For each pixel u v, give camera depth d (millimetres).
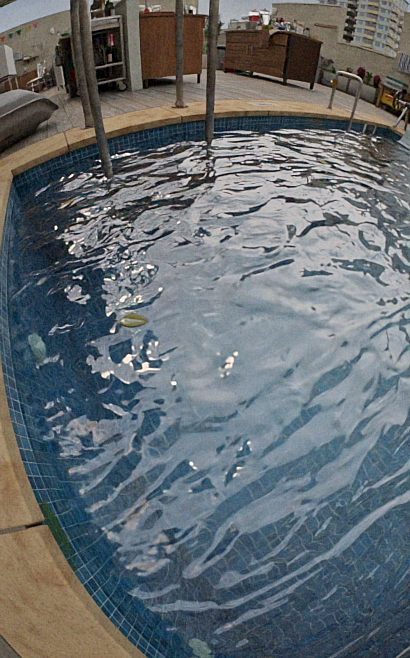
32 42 2717
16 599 117
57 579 165
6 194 657
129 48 1213
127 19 954
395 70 1980
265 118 1196
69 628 111
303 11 2210
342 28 2070
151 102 1210
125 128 910
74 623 121
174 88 1565
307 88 2249
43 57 3352
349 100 2219
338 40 2329
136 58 1323
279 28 1681
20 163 772
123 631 153
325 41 2519
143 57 1340
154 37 1203
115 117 1025
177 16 616
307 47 1667
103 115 1081
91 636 110
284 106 1259
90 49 469
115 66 1602
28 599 126
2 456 253
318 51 1731
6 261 576
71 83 1637
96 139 802
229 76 2292
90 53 482
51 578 164
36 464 331
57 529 259
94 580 227
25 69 3343
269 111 1151
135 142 1004
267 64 2018
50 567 175
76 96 1818
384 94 2285
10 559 163
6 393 356
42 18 2171
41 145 875
